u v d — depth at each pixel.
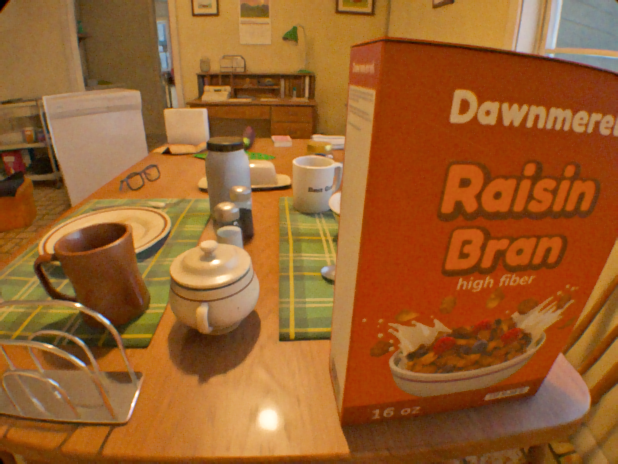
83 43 4.454
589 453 0.831
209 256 0.330
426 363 0.236
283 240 0.538
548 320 0.234
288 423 0.262
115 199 0.684
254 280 0.349
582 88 0.154
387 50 0.137
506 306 0.219
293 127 2.740
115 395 0.271
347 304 0.222
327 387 0.295
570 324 0.241
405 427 0.260
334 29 2.825
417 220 0.178
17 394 0.257
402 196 0.170
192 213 0.626
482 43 1.443
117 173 2.353
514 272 0.206
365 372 0.232
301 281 0.436
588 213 0.192
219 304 0.313
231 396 0.283
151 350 0.326
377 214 0.173
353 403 0.247
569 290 0.222
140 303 0.363
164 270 0.449
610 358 0.826
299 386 0.295
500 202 0.180
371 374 0.233
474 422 0.262
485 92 0.150
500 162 0.168
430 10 1.966
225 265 0.322
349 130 0.200
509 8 1.198
